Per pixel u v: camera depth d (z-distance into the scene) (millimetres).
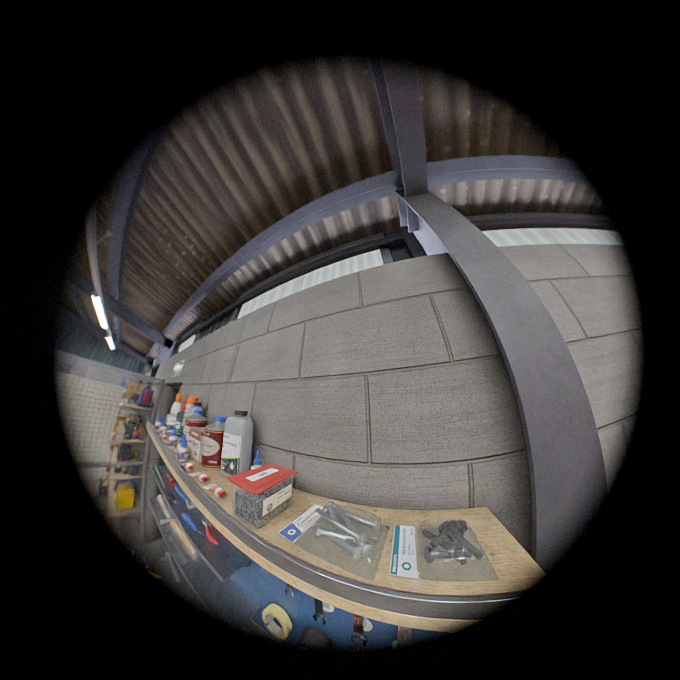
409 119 248
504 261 237
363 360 385
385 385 341
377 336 397
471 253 278
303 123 393
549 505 80
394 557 114
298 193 715
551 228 453
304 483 309
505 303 211
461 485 203
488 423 228
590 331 166
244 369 562
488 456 204
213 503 162
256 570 208
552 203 417
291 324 548
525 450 176
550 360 148
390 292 439
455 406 267
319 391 396
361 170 613
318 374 418
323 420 361
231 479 193
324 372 414
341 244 1036
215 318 1484
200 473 254
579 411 103
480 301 236
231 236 909
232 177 575
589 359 156
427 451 254
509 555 67
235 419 363
